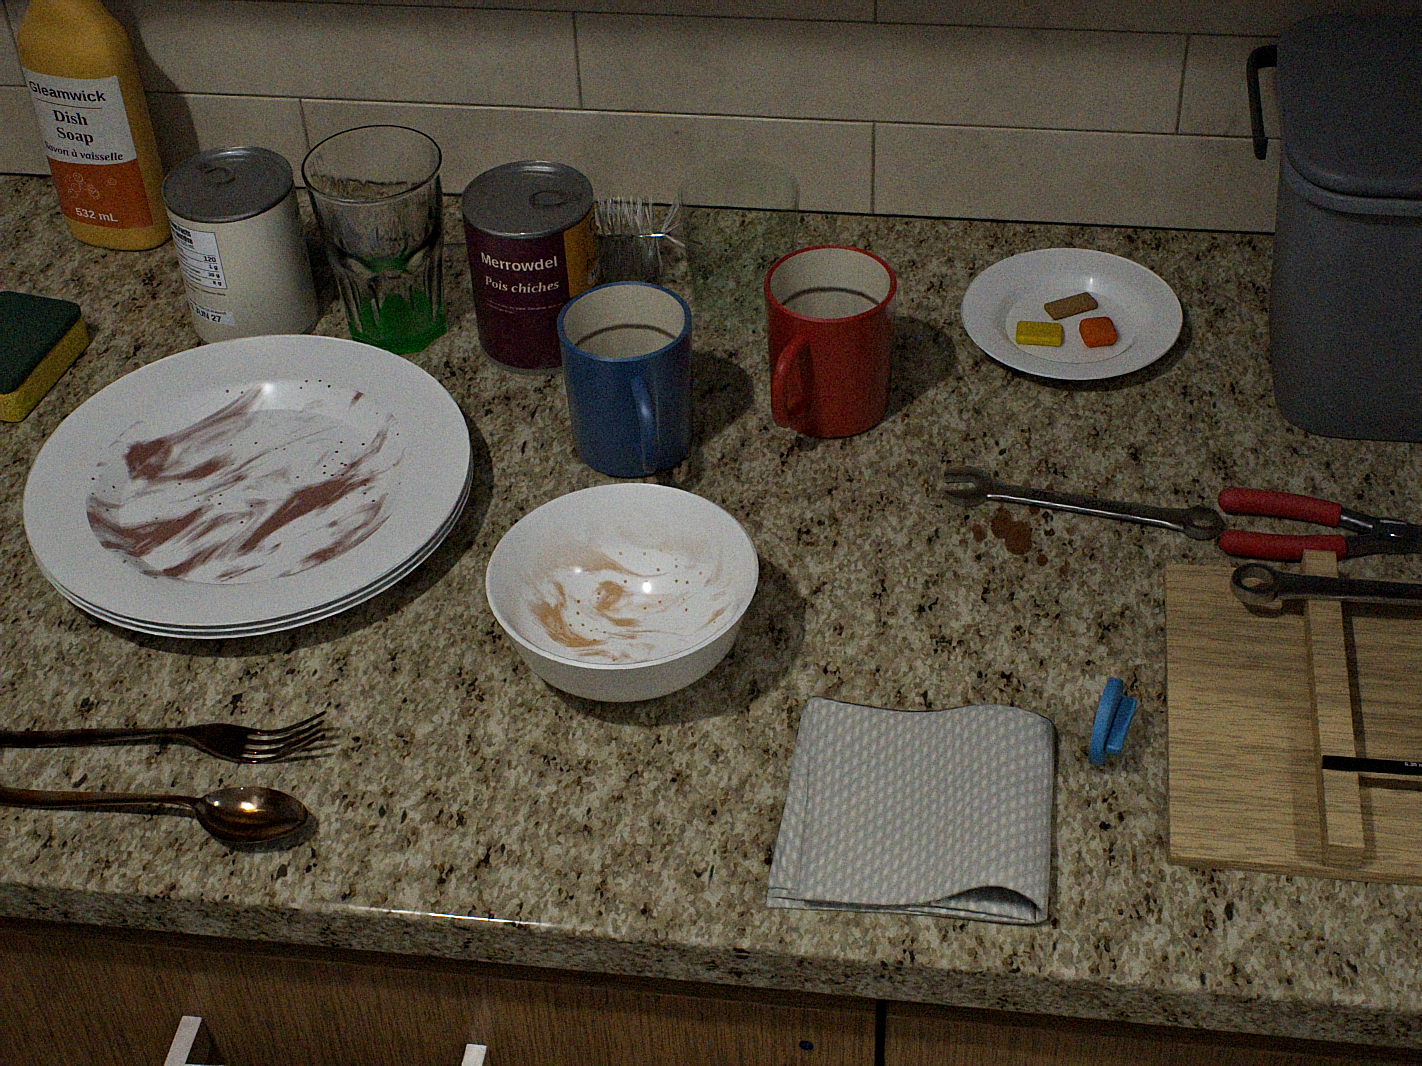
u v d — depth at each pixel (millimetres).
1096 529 1319
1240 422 1388
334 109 1581
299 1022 1227
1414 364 1320
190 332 1503
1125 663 1235
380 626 1280
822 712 1199
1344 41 1338
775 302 1340
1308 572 1245
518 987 1175
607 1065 1212
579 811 1169
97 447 1366
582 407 1342
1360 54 1326
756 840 1150
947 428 1395
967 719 1185
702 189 1582
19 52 1492
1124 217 1547
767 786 1177
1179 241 1537
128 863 1155
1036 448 1377
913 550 1311
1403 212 1236
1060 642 1249
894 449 1381
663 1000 1165
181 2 1540
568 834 1158
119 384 1406
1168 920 1101
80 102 1495
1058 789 1168
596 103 1547
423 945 1137
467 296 1522
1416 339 1306
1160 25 1446
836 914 1112
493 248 1391
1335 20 1357
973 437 1387
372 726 1221
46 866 1155
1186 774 1160
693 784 1180
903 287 1510
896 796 1154
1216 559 1295
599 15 1500
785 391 1328
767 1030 1169
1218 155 1504
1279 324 1367
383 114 1578
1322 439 1373
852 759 1174
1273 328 1415
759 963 1107
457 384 1448
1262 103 1473
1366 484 1339
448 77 1550
